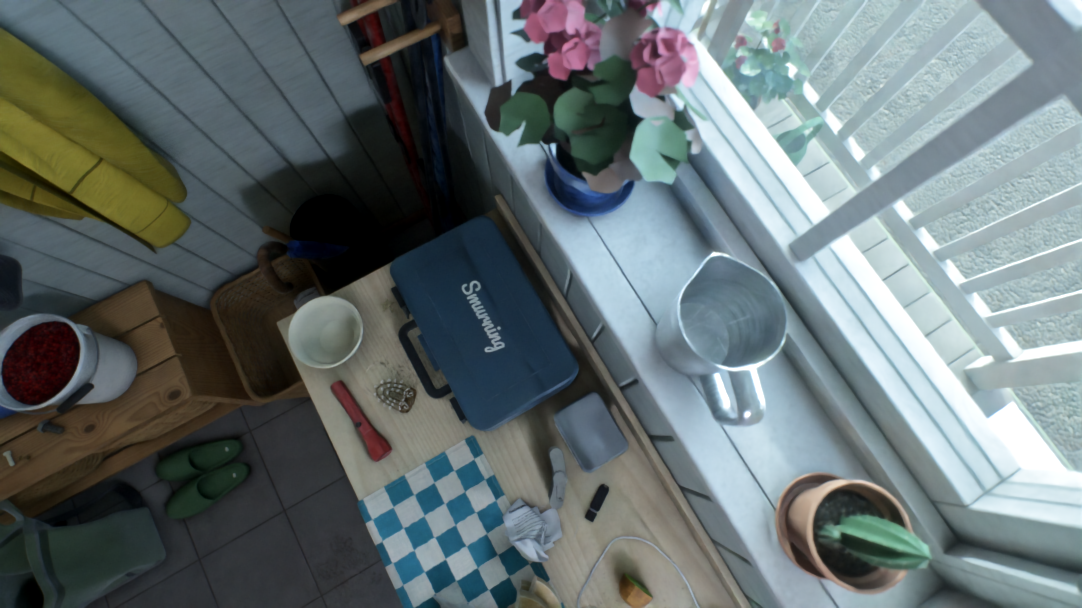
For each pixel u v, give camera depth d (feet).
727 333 1.759
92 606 5.390
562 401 3.072
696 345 1.747
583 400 2.816
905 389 1.509
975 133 0.949
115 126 2.968
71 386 3.852
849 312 1.563
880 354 1.533
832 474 1.613
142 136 3.482
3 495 4.269
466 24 1.890
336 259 4.770
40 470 4.319
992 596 1.414
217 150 3.894
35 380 3.935
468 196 4.935
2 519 5.299
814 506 1.423
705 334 1.757
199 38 3.089
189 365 4.807
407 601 2.795
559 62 1.283
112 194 3.276
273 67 3.522
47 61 2.599
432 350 2.726
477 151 3.253
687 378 1.734
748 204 1.649
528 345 2.732
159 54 3.049
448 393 2.891
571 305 3.007
